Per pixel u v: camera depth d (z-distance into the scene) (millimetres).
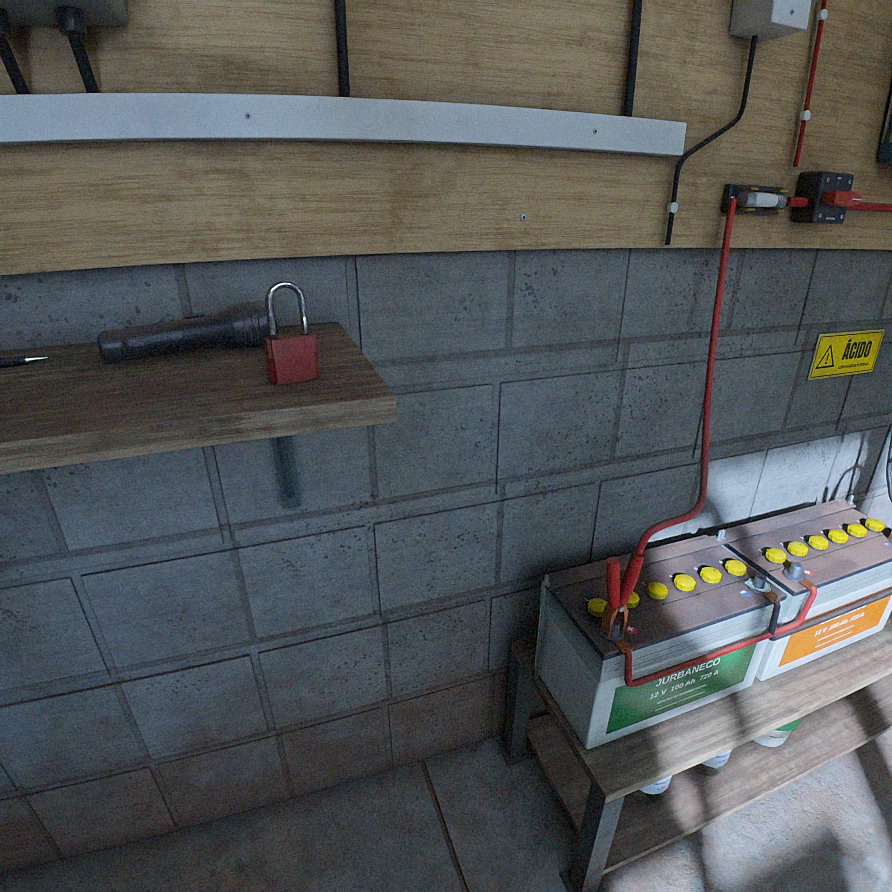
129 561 687
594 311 768
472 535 857
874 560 841
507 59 579
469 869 865
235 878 844
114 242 525
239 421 363
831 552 865
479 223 644
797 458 1069
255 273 601
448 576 875
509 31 568
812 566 831
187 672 780
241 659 803
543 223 671
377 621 869
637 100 646
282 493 712
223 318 506
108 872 840
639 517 973
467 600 917
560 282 731
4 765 744
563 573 827
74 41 414
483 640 965
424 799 979
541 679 880
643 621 727
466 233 644
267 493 712
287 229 576
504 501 851
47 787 785
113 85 473
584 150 643
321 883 842
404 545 820
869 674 866
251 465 689
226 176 536
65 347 547
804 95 720
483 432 787
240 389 410
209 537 708
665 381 866
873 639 939
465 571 883
